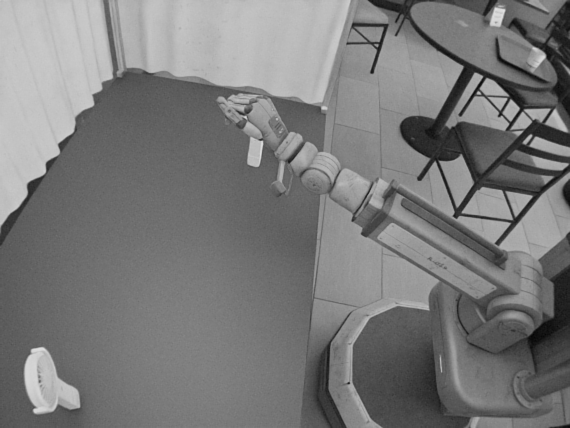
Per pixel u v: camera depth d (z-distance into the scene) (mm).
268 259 838
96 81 1067
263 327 741
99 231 807
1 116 694
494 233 1995
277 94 1209
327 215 1868
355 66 2828
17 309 668
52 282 717
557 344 730
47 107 851
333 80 1115
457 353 775
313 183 714
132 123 1030
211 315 738
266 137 690
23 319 660
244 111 665
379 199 697
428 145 2324
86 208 837
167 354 677
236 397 652
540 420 1387
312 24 1021
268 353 711
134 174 920
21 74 708
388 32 3366
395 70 2910
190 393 643
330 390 1178
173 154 982
